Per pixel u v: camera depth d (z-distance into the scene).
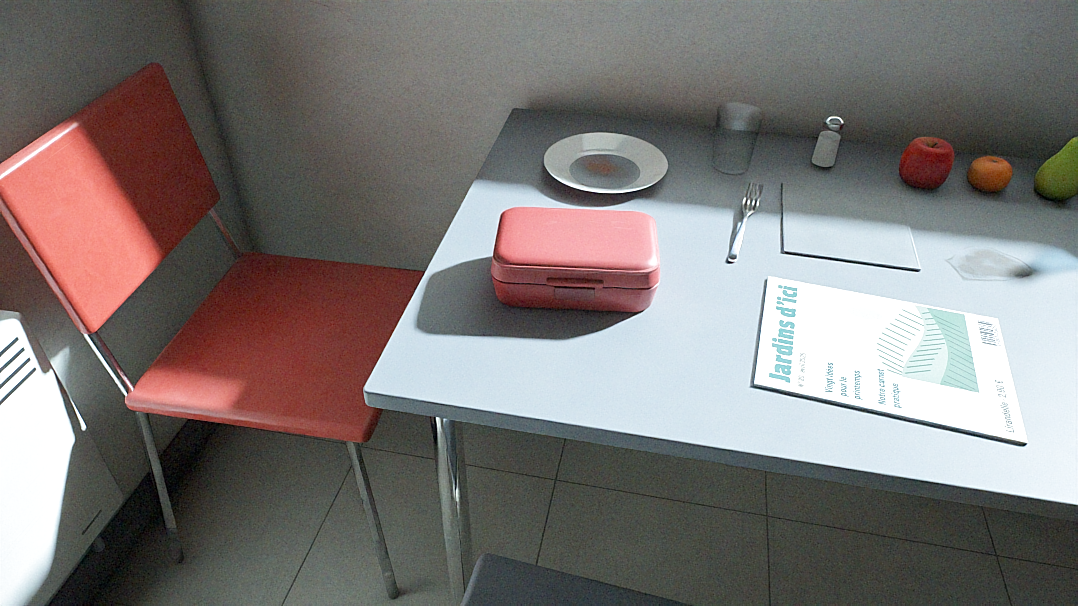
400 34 1.392
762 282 0.997
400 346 0.893
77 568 1.356
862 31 1.230
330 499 1.596
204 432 1.694
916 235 1.088
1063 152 1.138
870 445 0.784
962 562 1.497
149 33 1.357
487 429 1.751
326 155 1.593
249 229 1.767
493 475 1.650
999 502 0.747
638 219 0.976
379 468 1.661
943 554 1.510
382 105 1.492
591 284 0.905
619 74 1.356
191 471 1.649
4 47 1.073
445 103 1.461
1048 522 1.571
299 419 1.162
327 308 1.367
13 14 1.080
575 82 1.382
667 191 1.175
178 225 1.301
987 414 0.814
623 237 0.943
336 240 1.735
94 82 1.246
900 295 0.979
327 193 1.655
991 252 1.056
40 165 1.028
